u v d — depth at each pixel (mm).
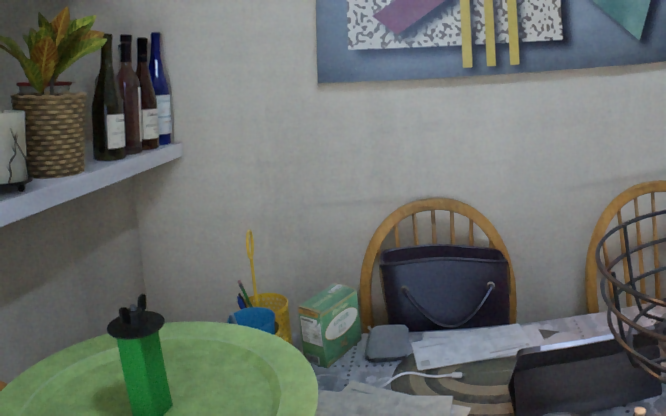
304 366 447
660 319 381
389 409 674
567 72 1530
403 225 1399
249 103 1371
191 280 1272
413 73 1425
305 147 1383
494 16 1481
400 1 1443
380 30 1424
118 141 1004
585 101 1529
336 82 1388
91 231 1026
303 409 374
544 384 662
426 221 1411
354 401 693
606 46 1525
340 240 1365
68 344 833
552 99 1513
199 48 1365
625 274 1282
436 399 701
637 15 1553
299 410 373
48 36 778
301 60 1411
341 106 1414
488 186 1452
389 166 1415
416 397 707
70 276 903
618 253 1487
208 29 1376
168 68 1342
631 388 669
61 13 886
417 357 842
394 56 1422
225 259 1300
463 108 1469
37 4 1284
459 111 1466
